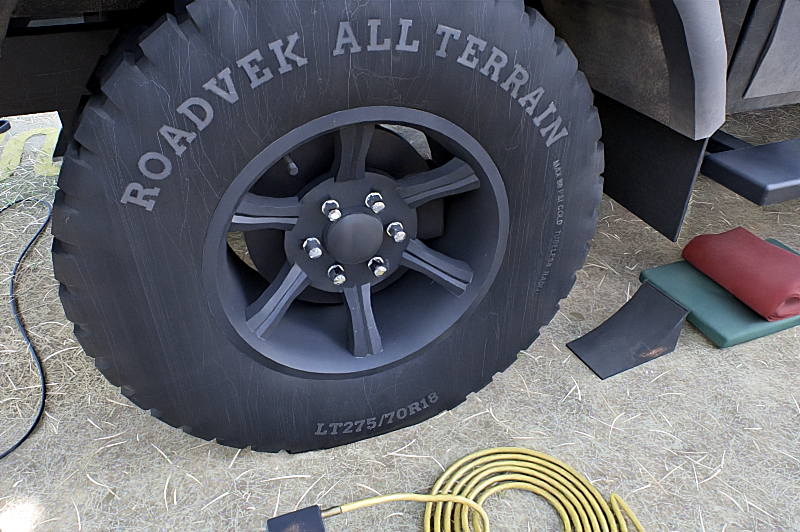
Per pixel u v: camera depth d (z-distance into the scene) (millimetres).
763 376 1219
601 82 1065
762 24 870
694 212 1784
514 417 1133
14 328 1364
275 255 980
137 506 981
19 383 1217
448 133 820
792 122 2387
